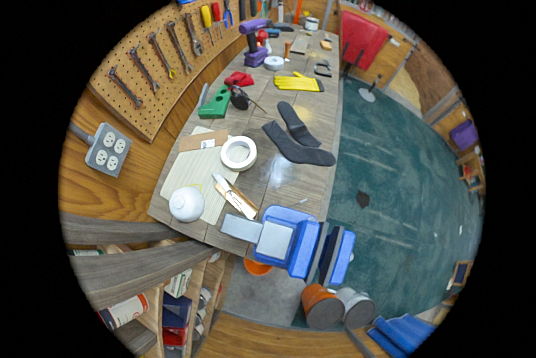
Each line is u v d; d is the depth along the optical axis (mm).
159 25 133
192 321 394
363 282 1193
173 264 259
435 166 1529
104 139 176
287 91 541
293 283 1197
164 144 444
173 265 257
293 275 204
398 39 704
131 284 130
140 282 152
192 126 496
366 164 1460
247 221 278
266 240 245
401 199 1388
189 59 337
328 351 724
